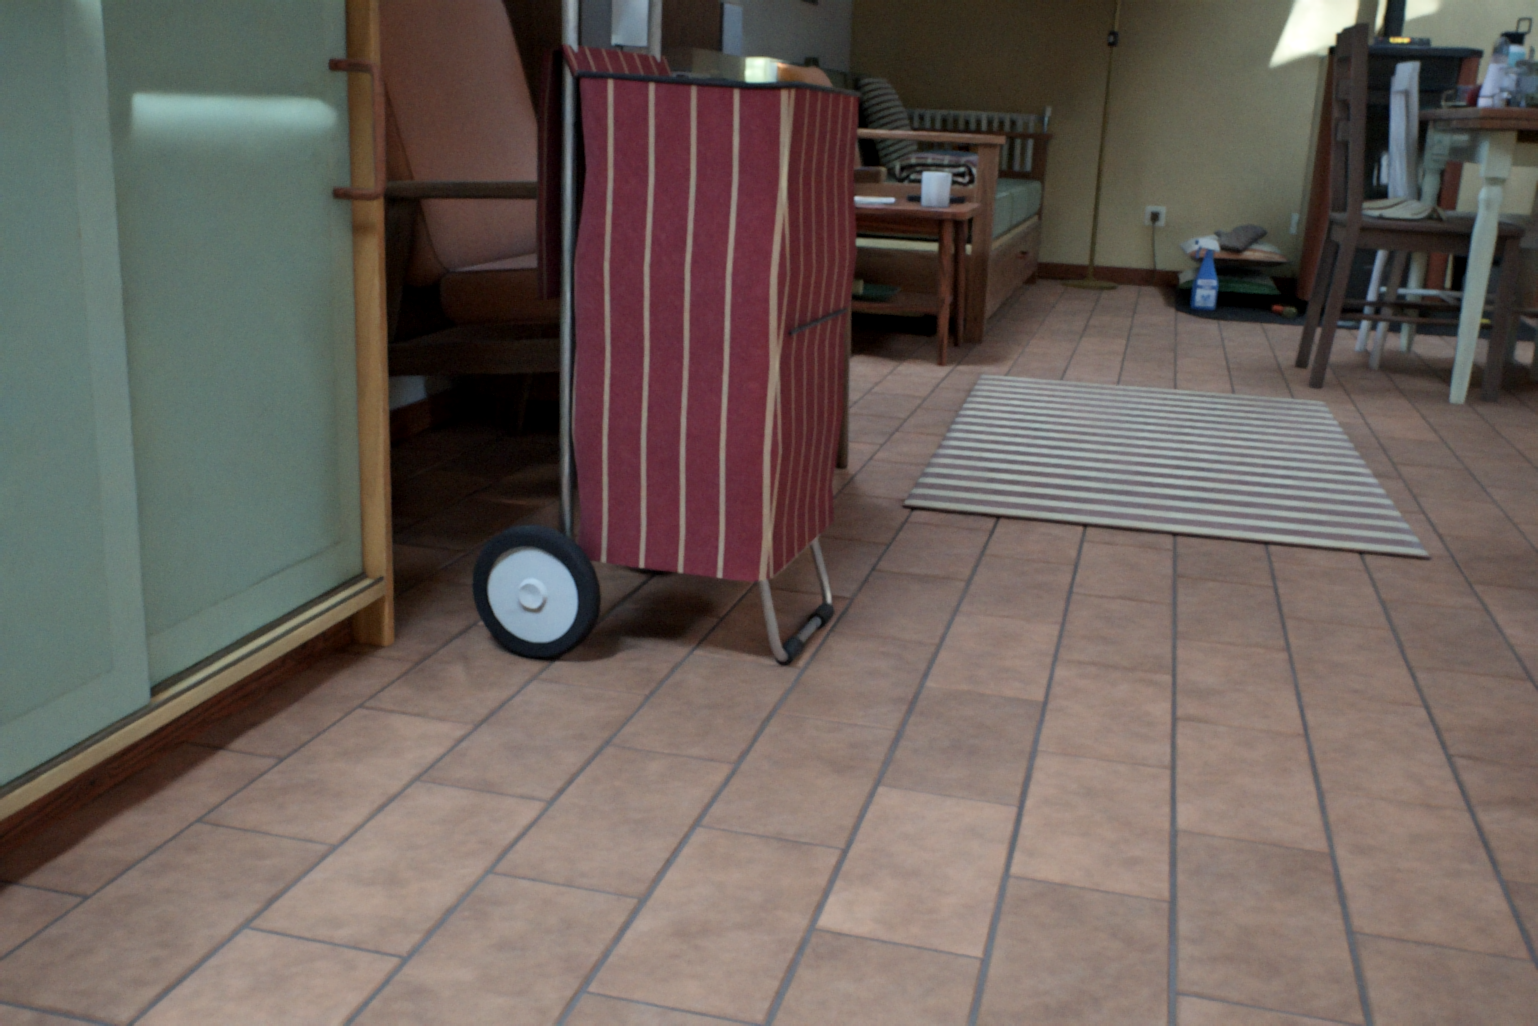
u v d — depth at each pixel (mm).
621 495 1818
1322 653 2021
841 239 1915
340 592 1817
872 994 1193
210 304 1515
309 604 1755
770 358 1734
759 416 1743
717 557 1800
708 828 1456
